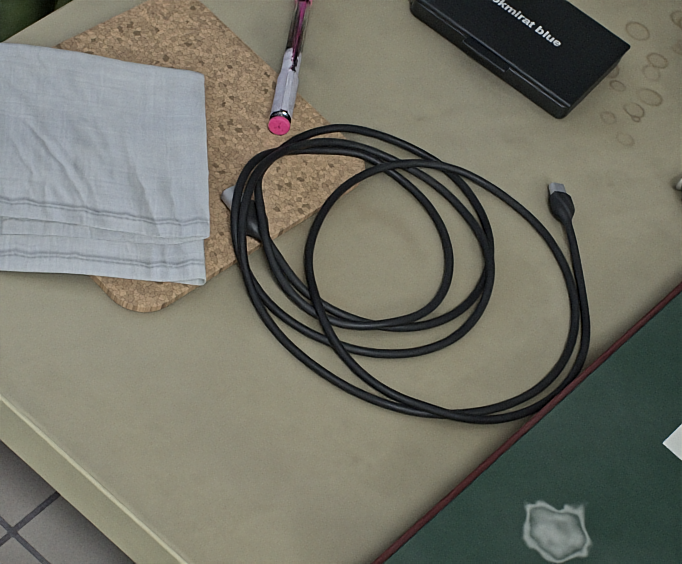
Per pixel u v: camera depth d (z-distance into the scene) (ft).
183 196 2.863
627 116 3.330
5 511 5.218
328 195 2.982
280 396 2.724
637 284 3.075
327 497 2.637
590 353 2.950
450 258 2.970
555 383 2.890
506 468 2.657
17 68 2.937
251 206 2.865
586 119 3.294
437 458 2.735
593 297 3.028
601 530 2.636
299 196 2.962
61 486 2.612
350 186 2.991
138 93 2.981
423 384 2.814
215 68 3.088
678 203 3.226
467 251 3.012
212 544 2.535
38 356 2.646
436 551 2.534
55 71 2.954
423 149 3.130
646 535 2.653
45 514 5.249
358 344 2.827
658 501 2.698
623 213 3.171
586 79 3.281
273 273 2.817
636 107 3.353
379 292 2.904
